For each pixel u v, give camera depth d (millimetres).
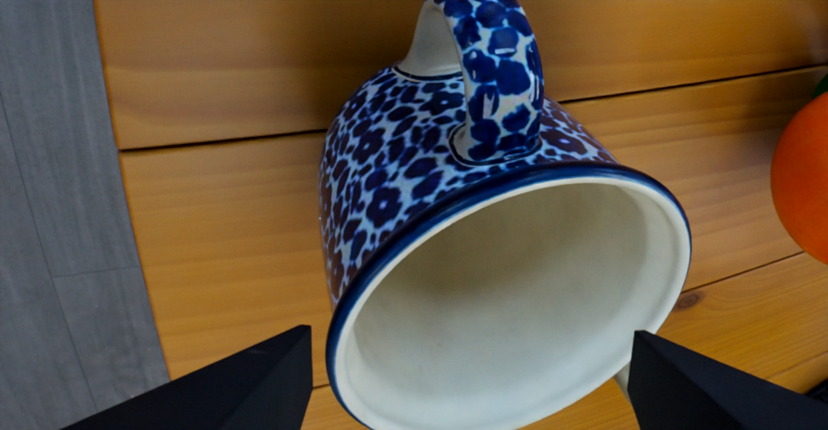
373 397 151
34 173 888
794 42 293
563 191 212
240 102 192
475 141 142
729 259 344
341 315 130
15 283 935
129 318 1057
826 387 485
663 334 349
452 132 156
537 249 212
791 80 303
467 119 141
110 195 958
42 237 930
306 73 198
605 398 353
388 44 207
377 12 201
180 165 191
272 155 204
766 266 366
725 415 71
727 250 340
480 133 141
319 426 265
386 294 189
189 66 181
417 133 158
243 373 71
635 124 269
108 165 938
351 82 206
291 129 203
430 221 130
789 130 278
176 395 63
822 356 466
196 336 218
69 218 939
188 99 184
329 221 158
